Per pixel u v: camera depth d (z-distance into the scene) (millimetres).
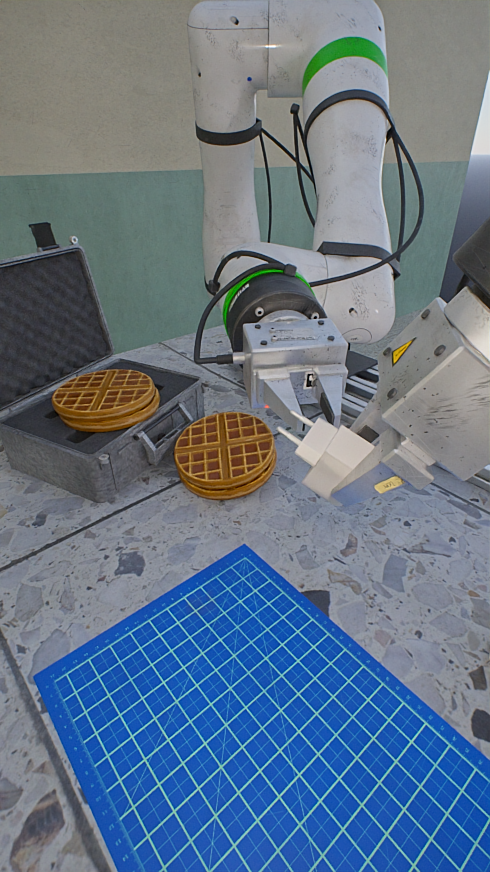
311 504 719
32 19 1655
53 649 511
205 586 581
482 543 646
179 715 448
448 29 3094
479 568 608
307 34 626
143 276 2357
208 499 730
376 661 495
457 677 482
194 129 2217
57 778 406
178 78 2071
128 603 563
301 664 492
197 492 728
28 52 1685
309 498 731
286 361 377
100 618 545
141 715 448
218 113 708
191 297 2606
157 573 603
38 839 370
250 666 491
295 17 620
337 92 592
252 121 739
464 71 3387
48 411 797
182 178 2279
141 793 394
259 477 727
